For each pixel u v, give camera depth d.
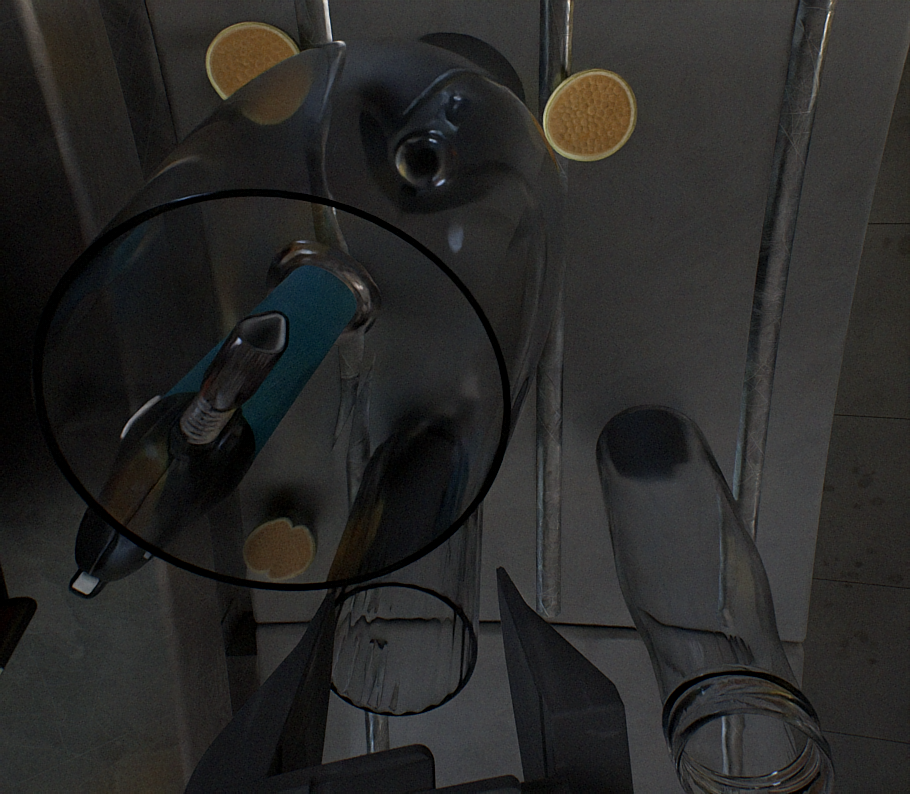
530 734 0.206
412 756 0.174
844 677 1.533
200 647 0.364
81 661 0.341
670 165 0.299
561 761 0.182
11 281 0.273
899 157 1.139
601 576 0.384
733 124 0.292
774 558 0.373
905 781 1.613
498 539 0.379
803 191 0.301
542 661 0.203
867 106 0.288
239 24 0.271
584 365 0.338
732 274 0.317
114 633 0.336
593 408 0.346
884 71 0.283
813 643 1.509
